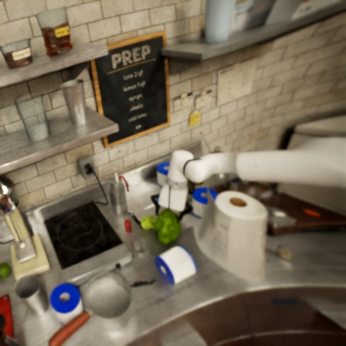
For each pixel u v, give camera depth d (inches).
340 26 52.00
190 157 32.05
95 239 39.47
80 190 49.46
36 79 38.77
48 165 45.58
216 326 31.86
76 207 47.22
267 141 62.65
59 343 26.23
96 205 46.39
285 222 34.21
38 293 29.96
